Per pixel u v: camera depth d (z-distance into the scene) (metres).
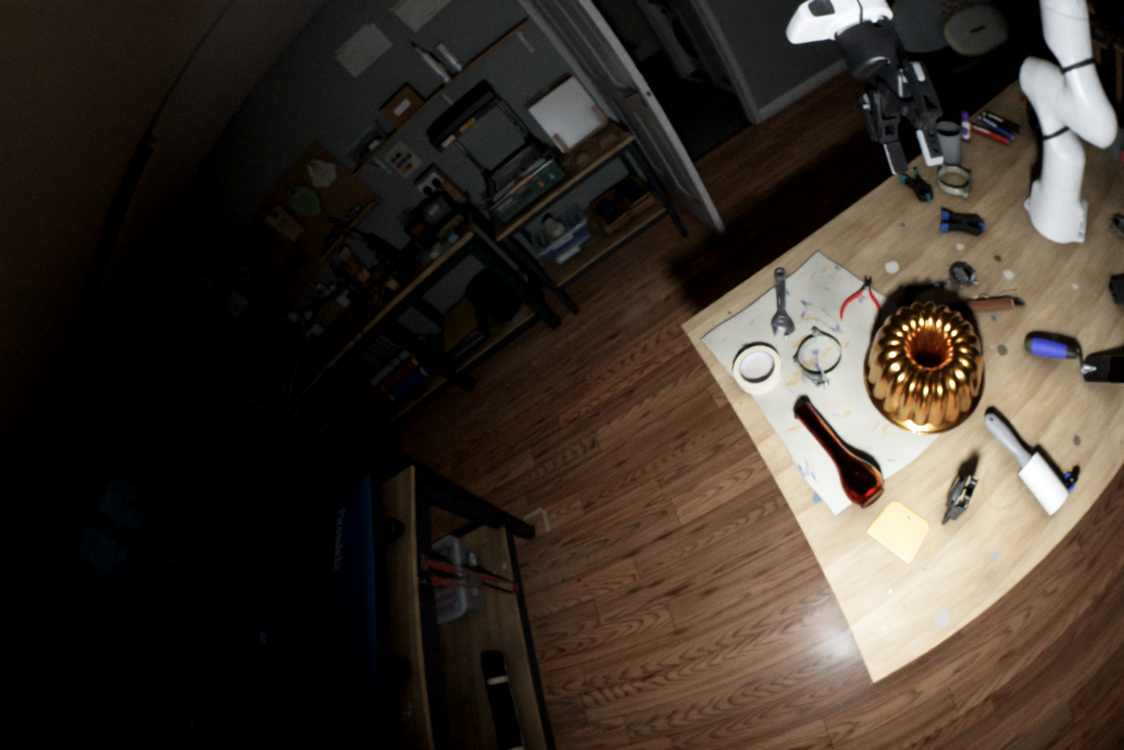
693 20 2.603
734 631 1.254
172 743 1.246
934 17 1.252
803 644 1.082
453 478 2.618
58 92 0.369
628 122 2.345
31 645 0.775
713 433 1.749
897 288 0.727
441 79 1.970
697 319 1.037
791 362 0.819
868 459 0.623
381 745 0.908
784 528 1.356
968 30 1.164
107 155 0.805
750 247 2.139
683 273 2.349
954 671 0.685
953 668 0.694
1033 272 0.502
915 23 1.320
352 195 2.460
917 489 0.538
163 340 2.751
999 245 0.580
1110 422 0.288
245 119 1.940
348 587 1.235
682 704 1.191
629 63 1.514
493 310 2.715
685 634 1.352
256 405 2.934
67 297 1.048
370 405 3.252
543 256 2.857
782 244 2.012
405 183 2.524
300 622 2.824
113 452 2.290
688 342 2.084
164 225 2.070
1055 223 0.450
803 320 0.847
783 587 1.240
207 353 2.956
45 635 0.932
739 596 1.319
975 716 0.531
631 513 1.783
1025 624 0.582
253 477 3.362
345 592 1.231
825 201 1.957
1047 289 0.468
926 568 0.463
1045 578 0.604
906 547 0.503
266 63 1.689
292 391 2.822
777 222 2.103
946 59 1.379
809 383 0.771
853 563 0.551
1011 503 0.402
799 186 2.123
